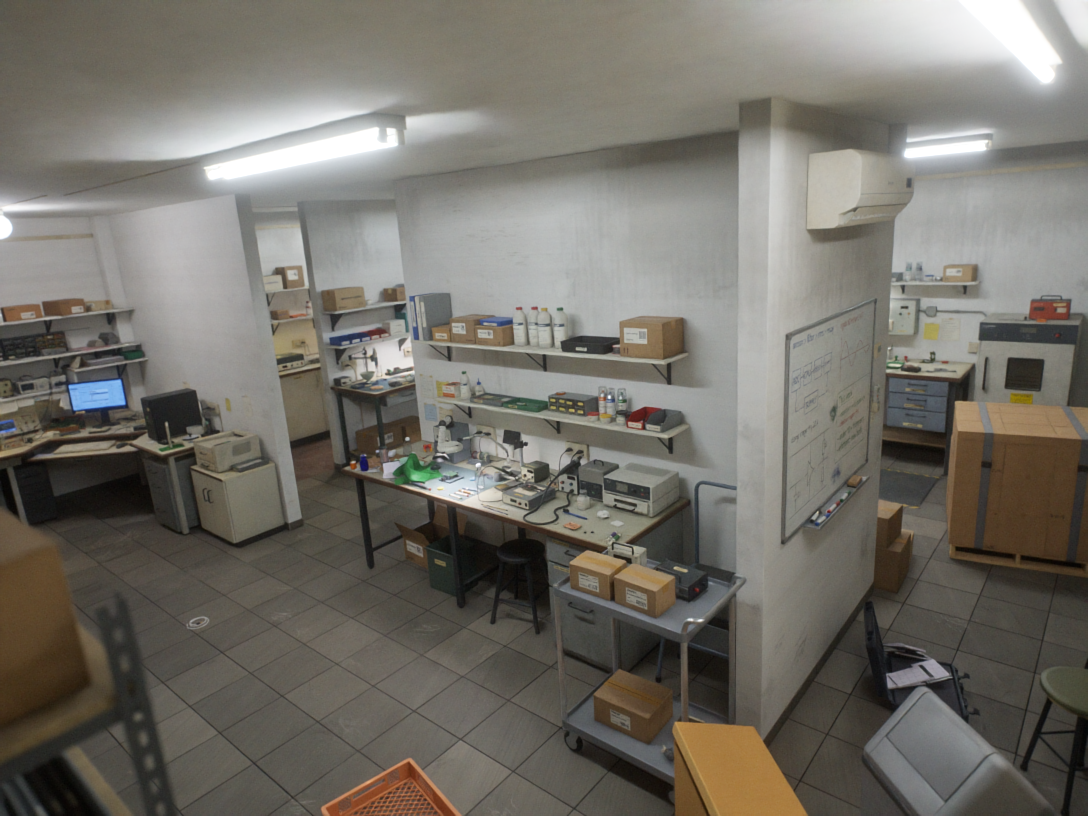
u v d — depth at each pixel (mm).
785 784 2255
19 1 1049
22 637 836
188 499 5860
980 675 3468
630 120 2720
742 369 2682
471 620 4263
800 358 2847
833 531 3506
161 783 931
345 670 3852
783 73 1991
